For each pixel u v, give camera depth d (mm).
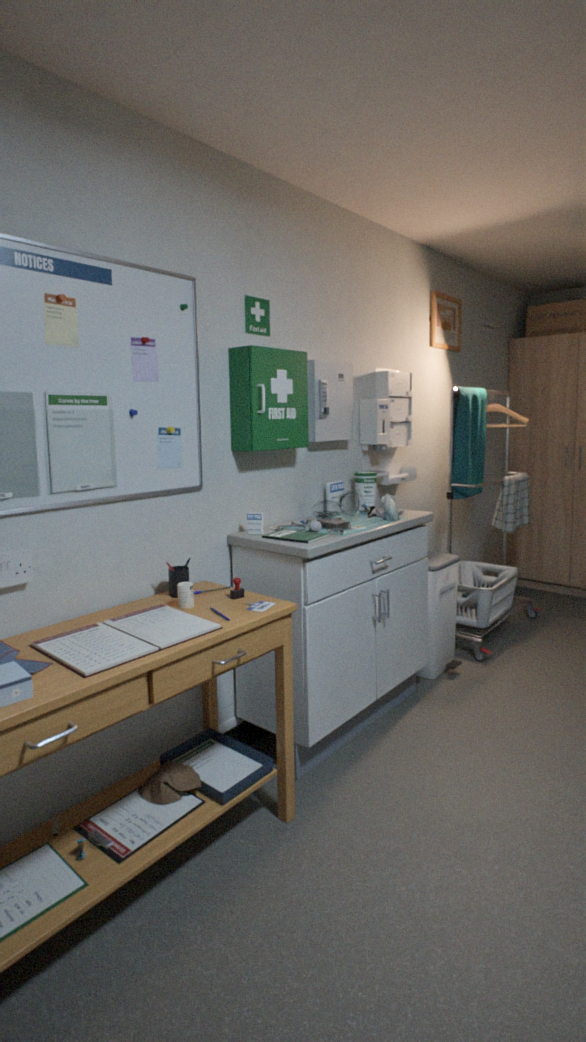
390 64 1648
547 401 4322
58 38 1512
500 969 1426
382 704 2647
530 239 3301
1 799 1674
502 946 1488
